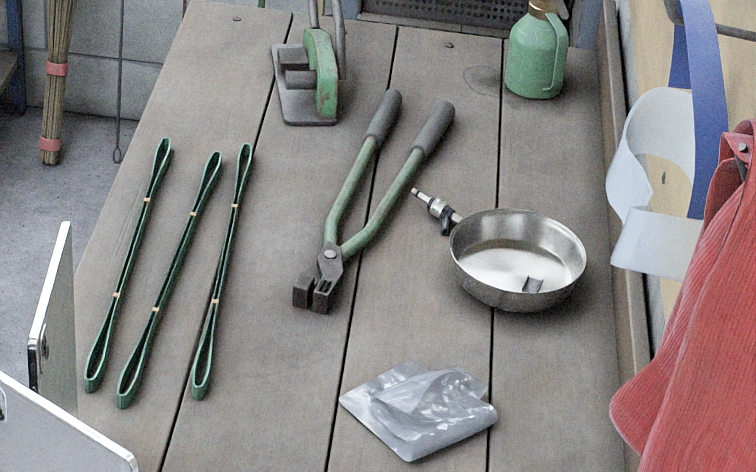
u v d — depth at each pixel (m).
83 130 3.487
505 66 2.032
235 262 1.620
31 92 3.526
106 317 1.500
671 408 0.651
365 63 2.005
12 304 2.948
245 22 2.071
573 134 1.901
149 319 1.504
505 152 1.851
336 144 1.833
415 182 1.779
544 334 1.564
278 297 1.577
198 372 1.469
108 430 1.392
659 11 1.412
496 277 1.617
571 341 1.559
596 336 1.569
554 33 1.931
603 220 1.747
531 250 1.664
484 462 1.401
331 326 1.545
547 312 1.595
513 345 1.545
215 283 1.601
